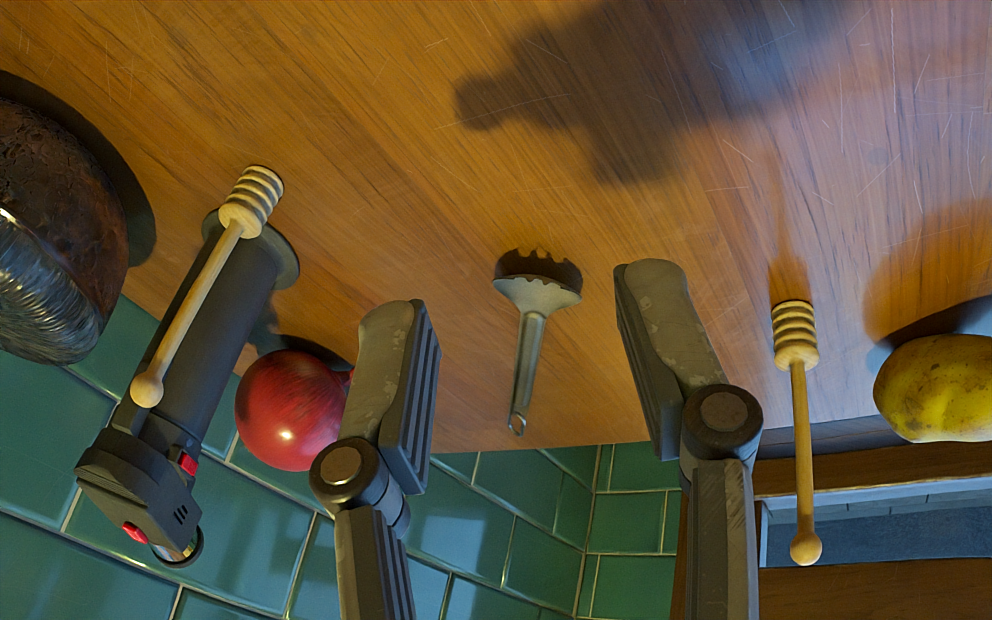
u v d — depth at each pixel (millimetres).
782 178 182
